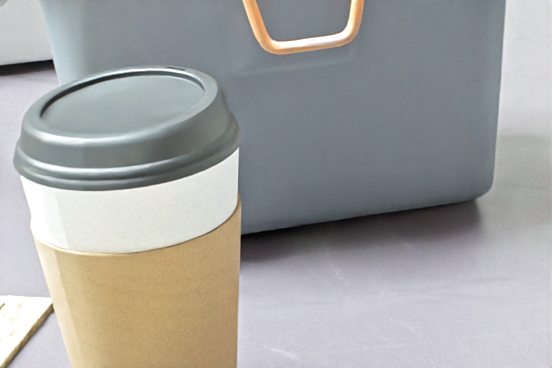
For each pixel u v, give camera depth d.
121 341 0.396
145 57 0.519
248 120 0.539
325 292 0.514
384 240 0.551
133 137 0.373
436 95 0.548
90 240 0.383
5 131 0.713
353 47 0.533
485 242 0.542
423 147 0.557
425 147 0.557
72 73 0.518
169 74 0.416
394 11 0.529
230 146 0.390
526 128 0.653
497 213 0.566
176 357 0.401
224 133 0.391
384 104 0.547
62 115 0.398
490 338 0.471
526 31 0.798
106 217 0.378
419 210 0.576
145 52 0.518
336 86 0.540
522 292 0.500
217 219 0.393
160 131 0.375
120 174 0.372
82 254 0.385
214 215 0.392
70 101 0.408
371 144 0.553
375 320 0.490
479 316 0.486
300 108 0.541
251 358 0.473
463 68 0.544
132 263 0.383
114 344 0.397
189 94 0.401
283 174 0.550
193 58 0.523
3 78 0.800
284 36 0.524
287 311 0.502
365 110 0.546
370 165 0.556
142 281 0.386
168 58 0.521
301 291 0.516
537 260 0.523
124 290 0.388
